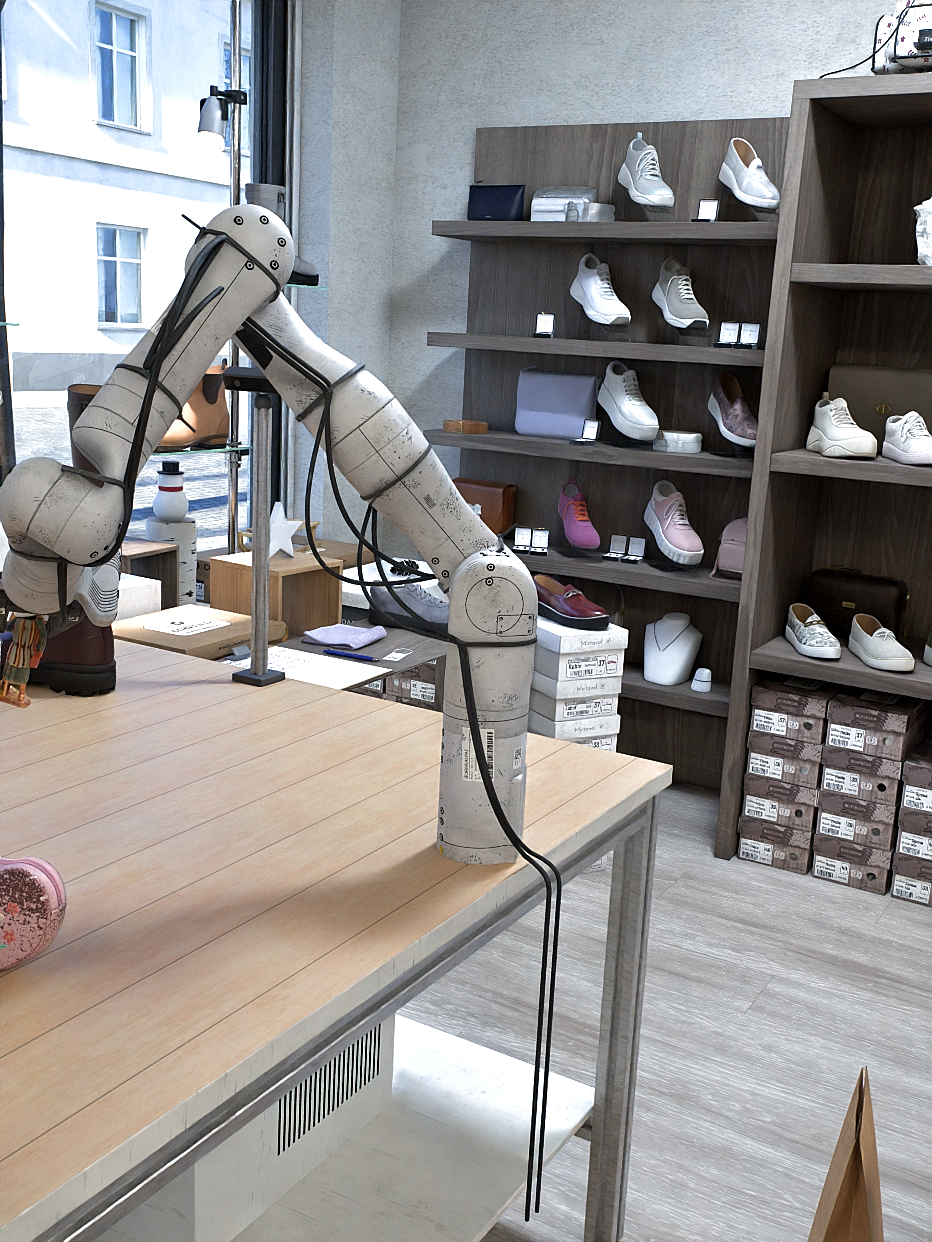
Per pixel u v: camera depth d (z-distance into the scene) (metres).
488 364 3.972
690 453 3.560
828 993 2.677
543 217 3.707
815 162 3.024
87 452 1.188
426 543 1.382
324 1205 1.610
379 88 3.922
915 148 3.262
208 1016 1.069
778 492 3.189
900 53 2.809
